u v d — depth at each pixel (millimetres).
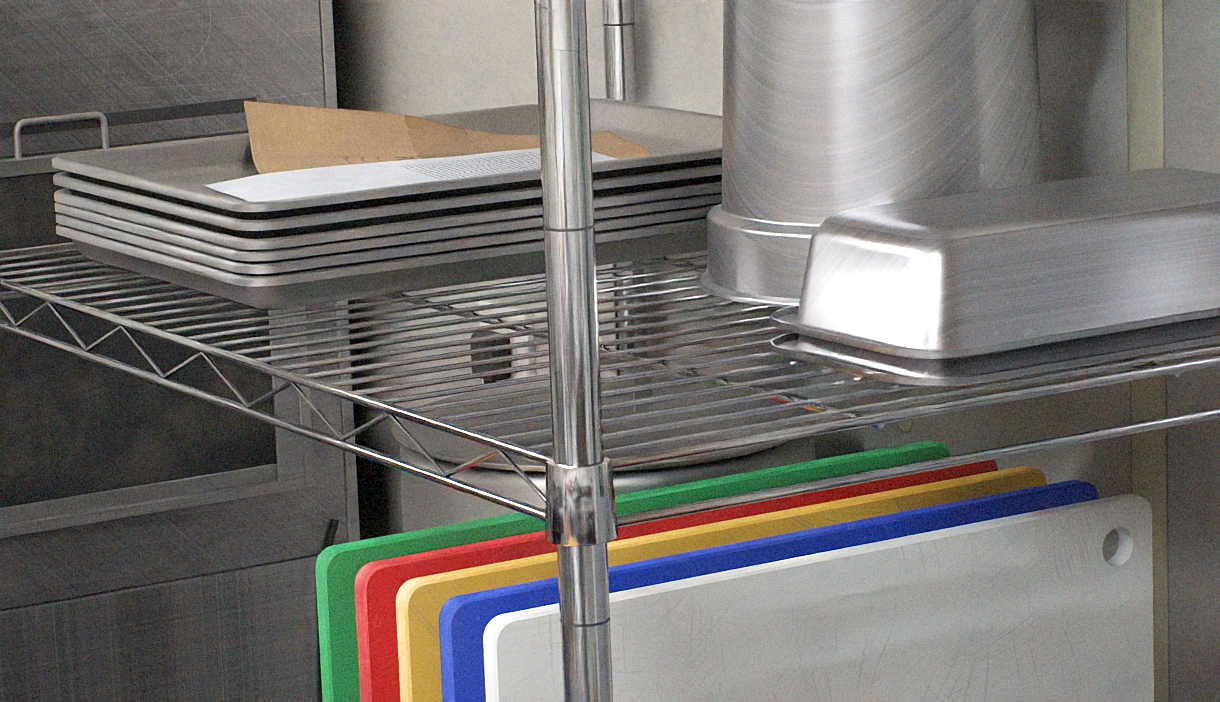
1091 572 2083
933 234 1926
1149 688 2119
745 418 2462
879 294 1947
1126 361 1955
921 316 1918
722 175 2245
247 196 2379
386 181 2414
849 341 1946
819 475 2217
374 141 2560
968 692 2046
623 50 2757
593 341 1730
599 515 1739
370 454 1941
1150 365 1964
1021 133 2182
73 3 2974
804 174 2160
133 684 3091
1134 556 2099
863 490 2174
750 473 2197
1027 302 1939
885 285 1943
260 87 3076
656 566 1979
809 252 2010
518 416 2473
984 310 1924
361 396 1943
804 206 2163
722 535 2061
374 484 3288
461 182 2264
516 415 2477
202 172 2511
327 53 3106
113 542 3062
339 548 2045
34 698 3043
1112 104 2292
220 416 3084
